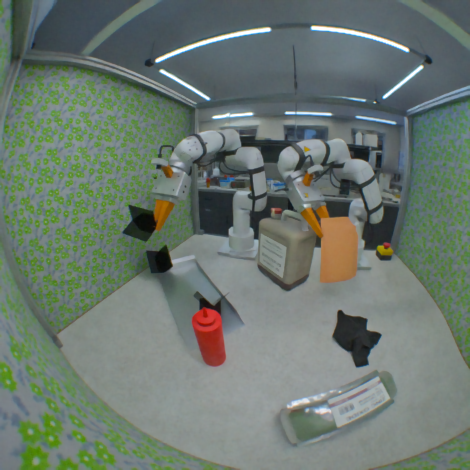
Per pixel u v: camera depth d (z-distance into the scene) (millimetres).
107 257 436
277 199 1622
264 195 689
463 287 156
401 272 541
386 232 1349
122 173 493
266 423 118
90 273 363
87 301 327
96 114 349
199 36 1604
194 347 313
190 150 475
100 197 414
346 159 571
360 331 313
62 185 281
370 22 839
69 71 189
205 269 660
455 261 251
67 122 259
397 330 278
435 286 329
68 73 190
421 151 513
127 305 404
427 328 212
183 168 504
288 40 1697
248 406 167
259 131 6126
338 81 2666
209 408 154
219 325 249
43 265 199
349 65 2005
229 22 1364
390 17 533
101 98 348
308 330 369
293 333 365
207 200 1852
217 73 2766
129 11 132
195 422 106
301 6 975
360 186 503
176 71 2517
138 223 461
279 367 267
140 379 183
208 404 165
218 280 595
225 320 412
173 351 291
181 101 713
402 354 186
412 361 137
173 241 806
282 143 2332
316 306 456
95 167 386
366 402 76
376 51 1371
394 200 1406
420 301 341
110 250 451
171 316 403
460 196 268
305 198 481
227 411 152
